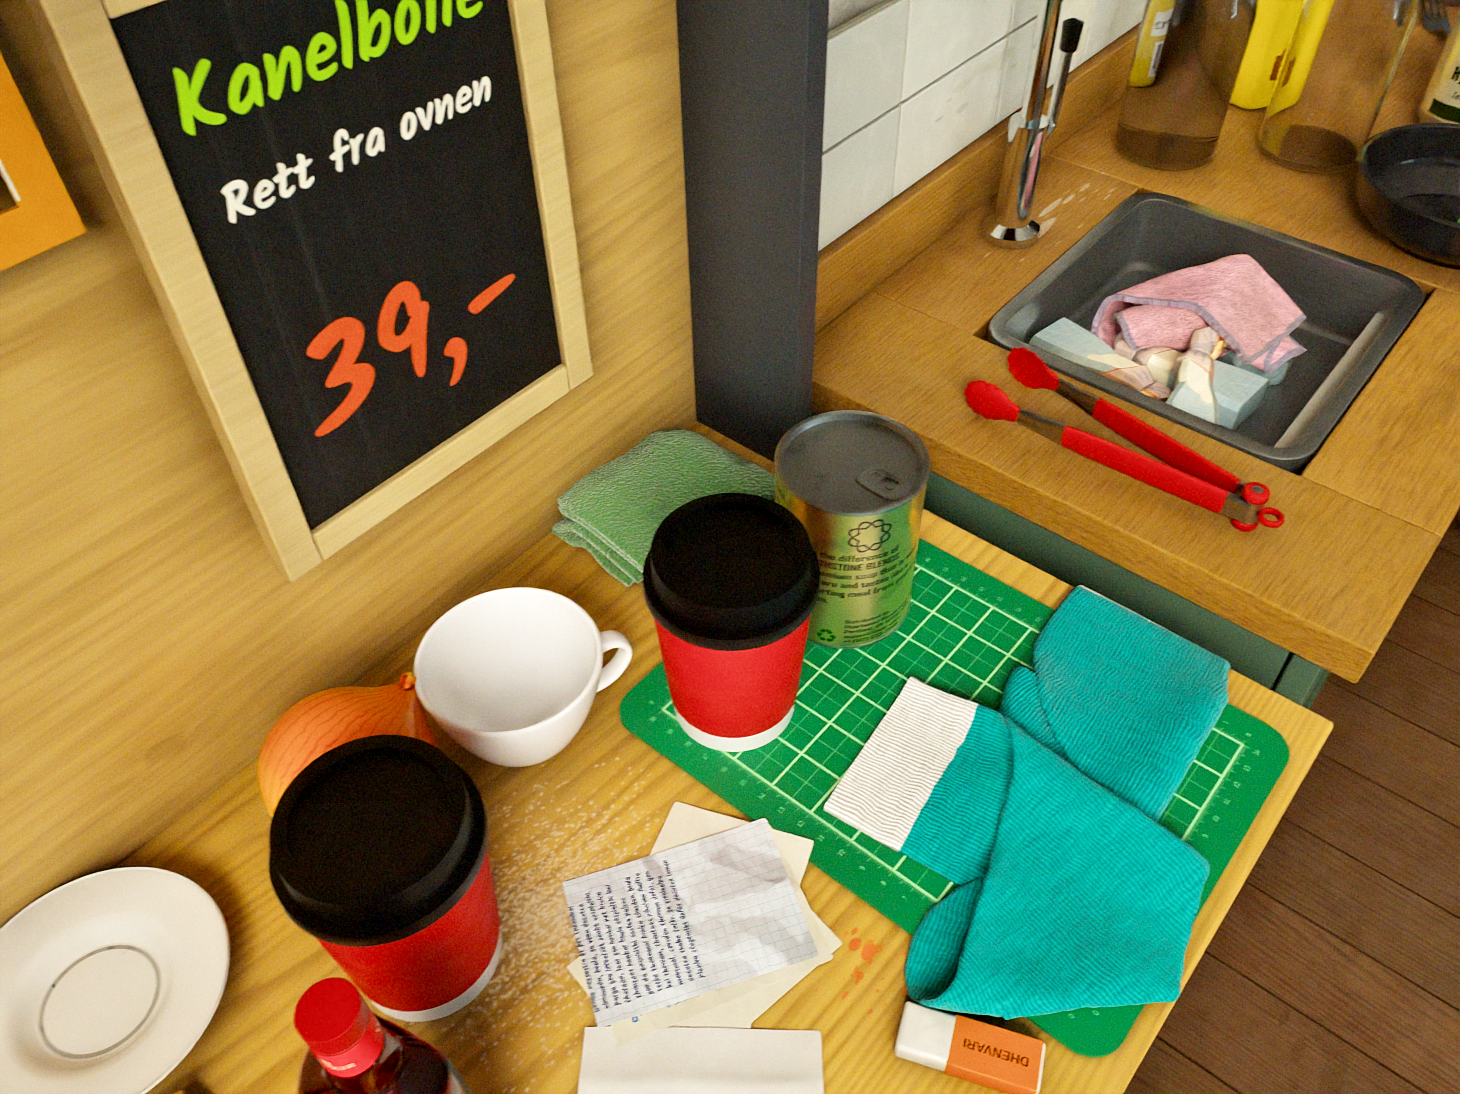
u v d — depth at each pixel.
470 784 0.488
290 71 0.428
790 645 0.562
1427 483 0.758
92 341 0.447
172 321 0.439
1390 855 1.558
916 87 0.849
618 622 0.687
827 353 0.865
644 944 0.546
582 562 0.721
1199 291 0.902
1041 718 0.616
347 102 0.452
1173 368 0.908
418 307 0.528
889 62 0.805
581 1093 0.501
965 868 0.565
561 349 0.618
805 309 0.687
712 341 0.750
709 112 0.637
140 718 0.550
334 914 0.440
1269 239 0.965
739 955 0.542
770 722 0.606
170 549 0.519
